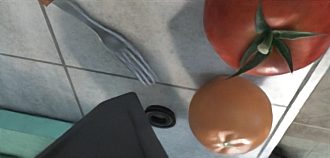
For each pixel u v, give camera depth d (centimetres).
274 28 13.3
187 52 22.6
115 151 7.4
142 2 19.9
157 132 33.5
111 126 8.4
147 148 6.3
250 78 23.4
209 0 14.3
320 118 155.0
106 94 29.7
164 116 29.0
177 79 25.4
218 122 20.7
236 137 20.8
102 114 9.0
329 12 12.4
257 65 14.3
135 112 8.6
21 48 26.8
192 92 26.4
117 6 20.6
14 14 23.5
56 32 24.1
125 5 20.4
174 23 20.7
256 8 12.6
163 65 24.4
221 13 13.6
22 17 23.6
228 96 20.7
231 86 21.1
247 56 14.3
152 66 24.8
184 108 28.6
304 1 12.0
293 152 187.0
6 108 37.2
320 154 182.0
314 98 144.1
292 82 22.7
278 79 22.8
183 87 26.1
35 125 34.6
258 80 23.3
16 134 41.1
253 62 14.3
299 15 12.3
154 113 29.1
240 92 20.7
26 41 25.9
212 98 21.1
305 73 21.7
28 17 23.5
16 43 26.4
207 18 14.6
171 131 32.7
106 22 22.1
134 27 21.8
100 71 26.9
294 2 12.1
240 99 20.5
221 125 20.6
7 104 36.3
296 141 176.6
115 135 8.0
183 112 29.2
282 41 13.5
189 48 22.3
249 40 13.8
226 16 13.4
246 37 13.7
